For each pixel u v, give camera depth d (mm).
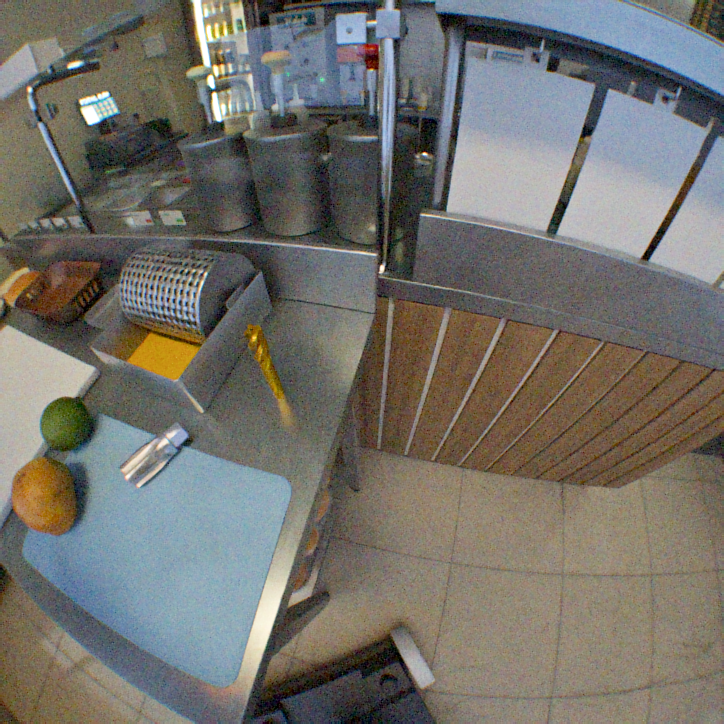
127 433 306
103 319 437
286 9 1585
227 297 345
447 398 712
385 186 393
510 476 1119
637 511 956
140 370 290
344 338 405
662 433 603
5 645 507
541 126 280
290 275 417
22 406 305
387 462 1178
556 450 787
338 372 370
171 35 1405
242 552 236
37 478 200
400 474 1145
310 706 514
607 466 800
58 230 734
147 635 176
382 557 945
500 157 324
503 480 1110
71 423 264
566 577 841
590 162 289
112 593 194
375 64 360
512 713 560
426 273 461
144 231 646
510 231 371
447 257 430
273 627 200
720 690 384
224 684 159
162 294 309
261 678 181
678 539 840
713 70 122
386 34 243
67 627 163
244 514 259
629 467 777
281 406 339
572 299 417
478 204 381
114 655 158
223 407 337
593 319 431
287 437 315
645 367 469
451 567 912
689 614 632
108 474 272
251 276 385
